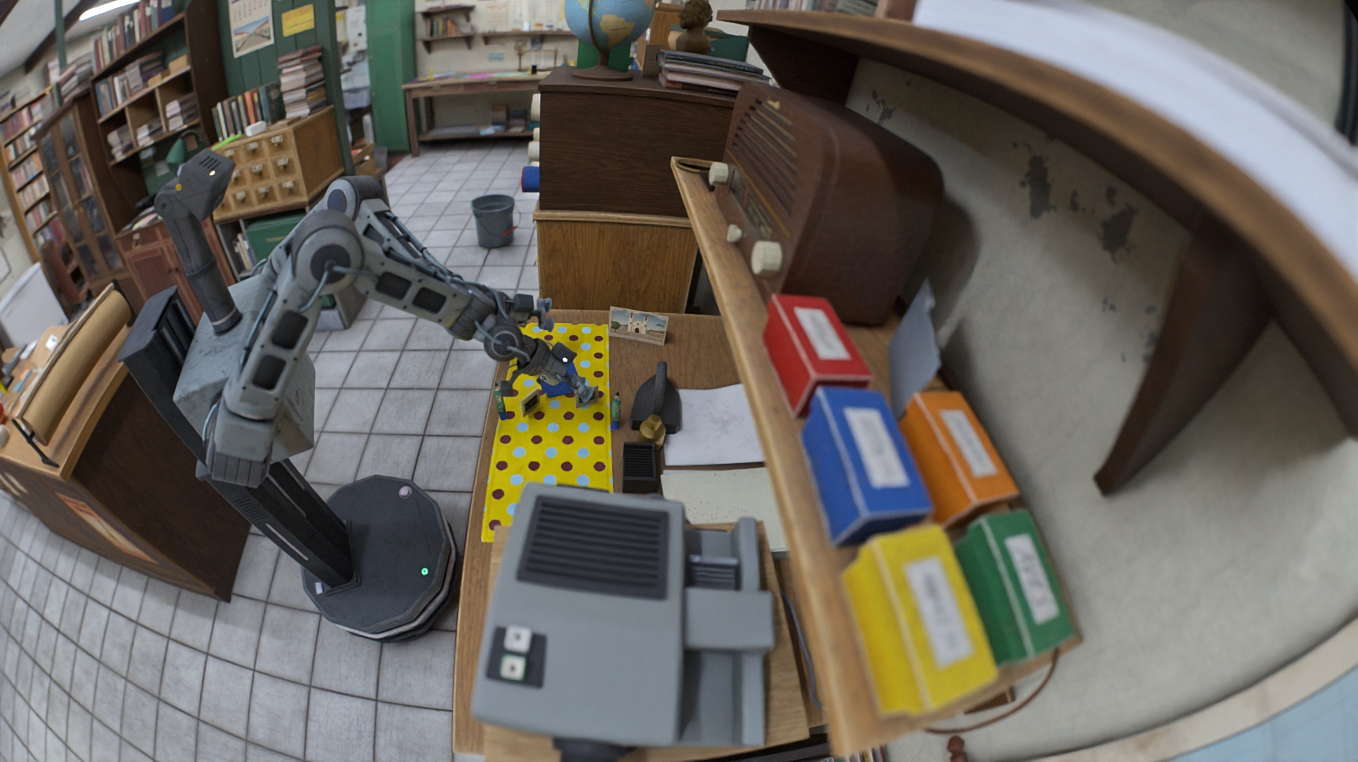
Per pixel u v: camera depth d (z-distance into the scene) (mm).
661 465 886
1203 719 101
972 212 446
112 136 811
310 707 955
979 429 348
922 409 357
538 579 389
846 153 359
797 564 319
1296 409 86
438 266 688
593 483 834
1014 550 263
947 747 372
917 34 198
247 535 1271
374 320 2230
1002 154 377
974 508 298
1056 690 283
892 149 372
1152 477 228
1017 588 242
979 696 239
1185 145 65
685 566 466
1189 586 170
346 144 1737
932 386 475
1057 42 110
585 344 1090
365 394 1876
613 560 418
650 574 413
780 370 428
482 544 715
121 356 345
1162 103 71
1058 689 281
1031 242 362
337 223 414
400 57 3330
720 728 391
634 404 934
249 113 1221
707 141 943
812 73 646
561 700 323
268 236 1581
